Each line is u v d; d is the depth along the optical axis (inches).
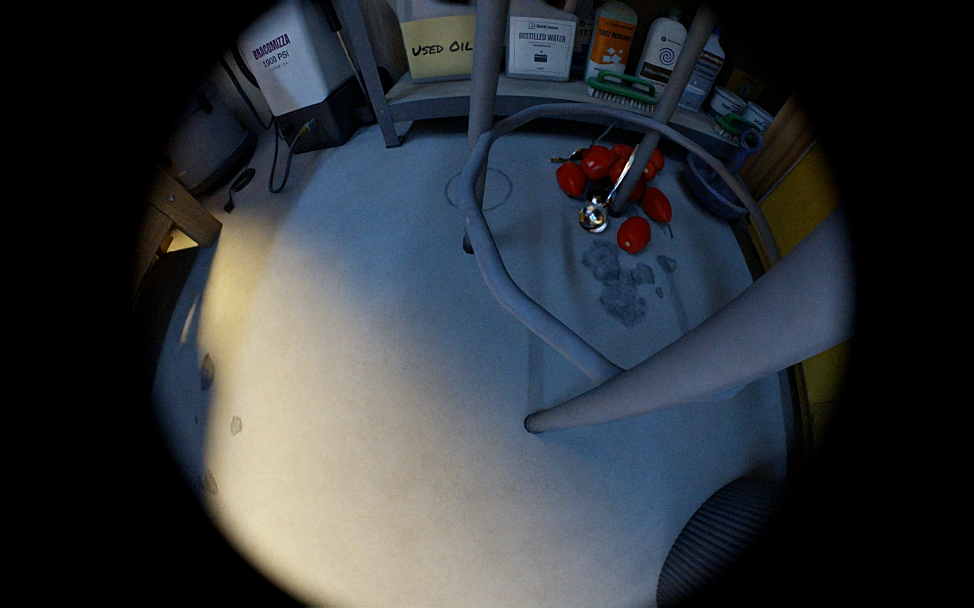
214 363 12.36
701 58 12.84
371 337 13.61
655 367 2.78
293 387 12.16
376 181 19.17
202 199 22.39
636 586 6.96
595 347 13.24
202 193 23.24
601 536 8.75
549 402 12.12
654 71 15.67
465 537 9.06
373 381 12.57
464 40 14.97
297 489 9.47
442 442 11.31
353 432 11.31
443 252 15.87
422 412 11.95
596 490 9.97
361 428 11.44
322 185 19.63
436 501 9.93
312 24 11.06
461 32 14.25
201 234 16.09
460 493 10.16
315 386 12.28
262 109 24.36
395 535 8.92
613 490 9.88
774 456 8.98
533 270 15.25
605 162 15.35
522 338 13.56
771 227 12.10
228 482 8.75
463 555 8.57
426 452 11.06
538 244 16.03
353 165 20.54
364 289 14.89
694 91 16.13
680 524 8.38
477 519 9.54
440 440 11.35
